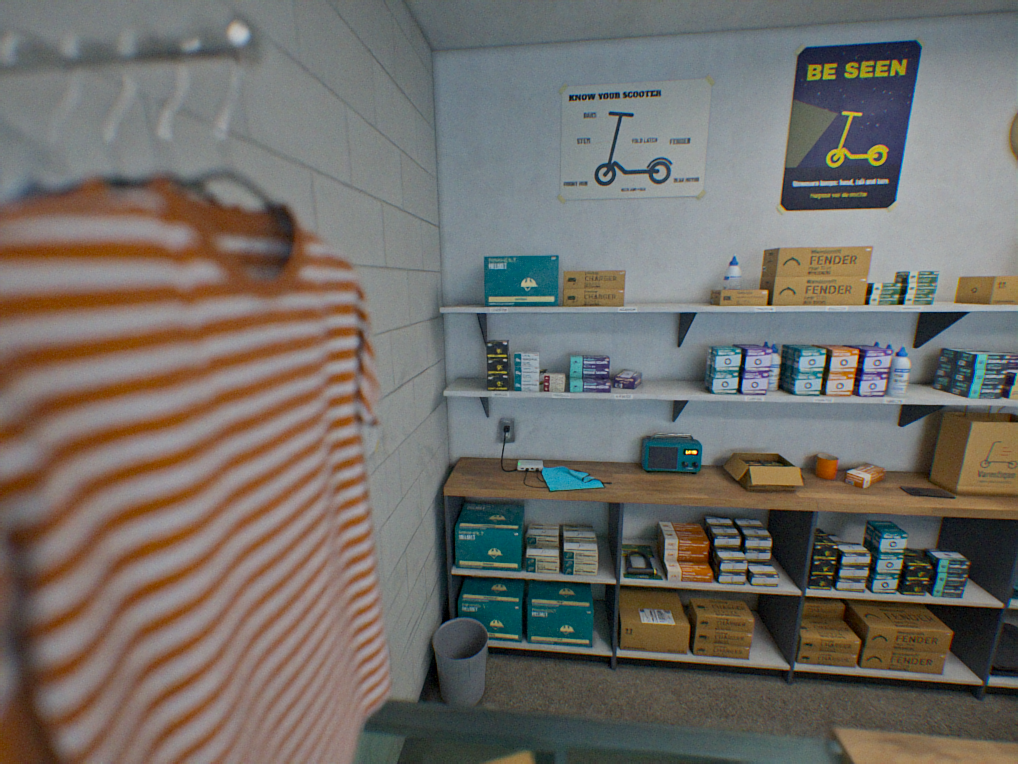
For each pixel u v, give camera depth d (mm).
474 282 2098
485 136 1954
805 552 1865
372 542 626
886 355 1726
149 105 599
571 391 1891
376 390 633
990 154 1767
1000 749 829
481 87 1913
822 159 1831
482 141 1959
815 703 1907
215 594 346
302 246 451
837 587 1892
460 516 2132
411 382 1694
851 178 1835
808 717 1847
